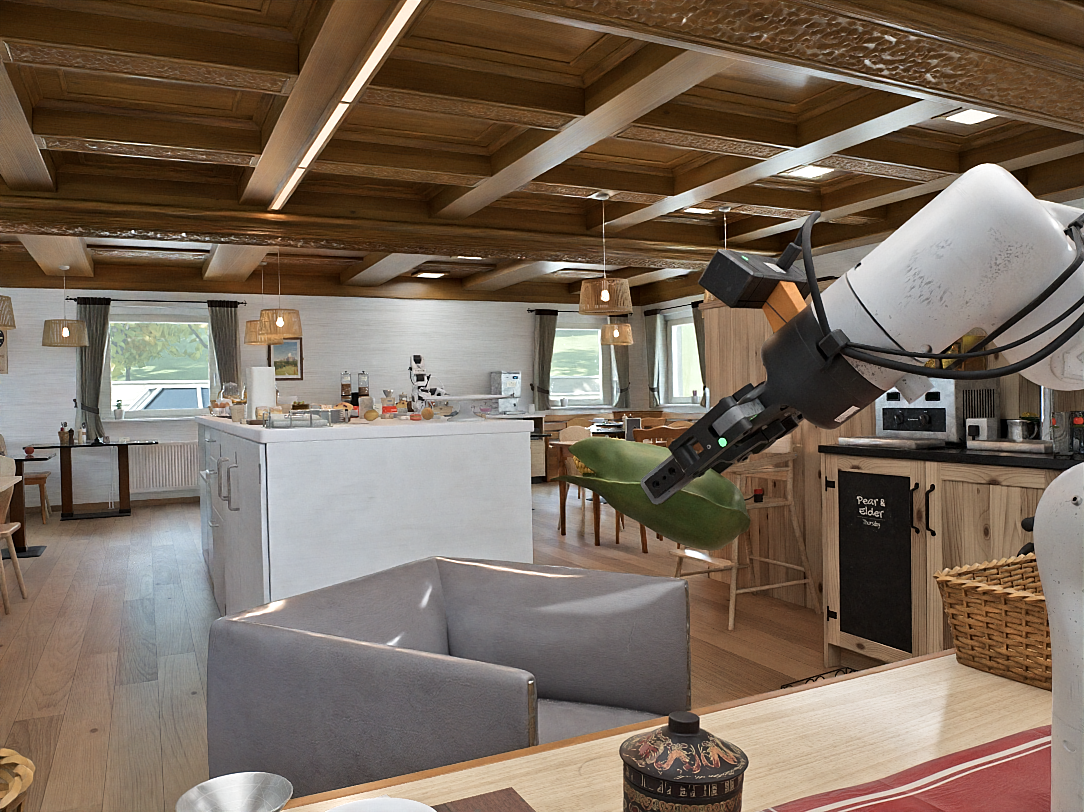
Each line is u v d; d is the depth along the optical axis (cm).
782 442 418.4
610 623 174.3
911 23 309.1
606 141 577.2
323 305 1001.4
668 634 172.8
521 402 1116.7
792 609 421.0
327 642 136.4
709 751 53.2
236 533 315.8
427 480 264.8
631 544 617.0
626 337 1070.3
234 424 314.0
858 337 49.3
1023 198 44.0
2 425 854.4
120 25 361.4
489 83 439.1
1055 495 50.1
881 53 334.6
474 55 425.8
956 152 600.8
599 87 449.7
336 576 252.0
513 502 277.9
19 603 464.9
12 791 51.3
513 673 118.8
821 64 346.7
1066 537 48.2
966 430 304.2
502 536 276.2
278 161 537.1
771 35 319.9
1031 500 251.7
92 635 398.0
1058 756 49.4
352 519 254.2
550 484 1052.1
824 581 330.9
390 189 695.6
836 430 403.5
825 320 49.7
